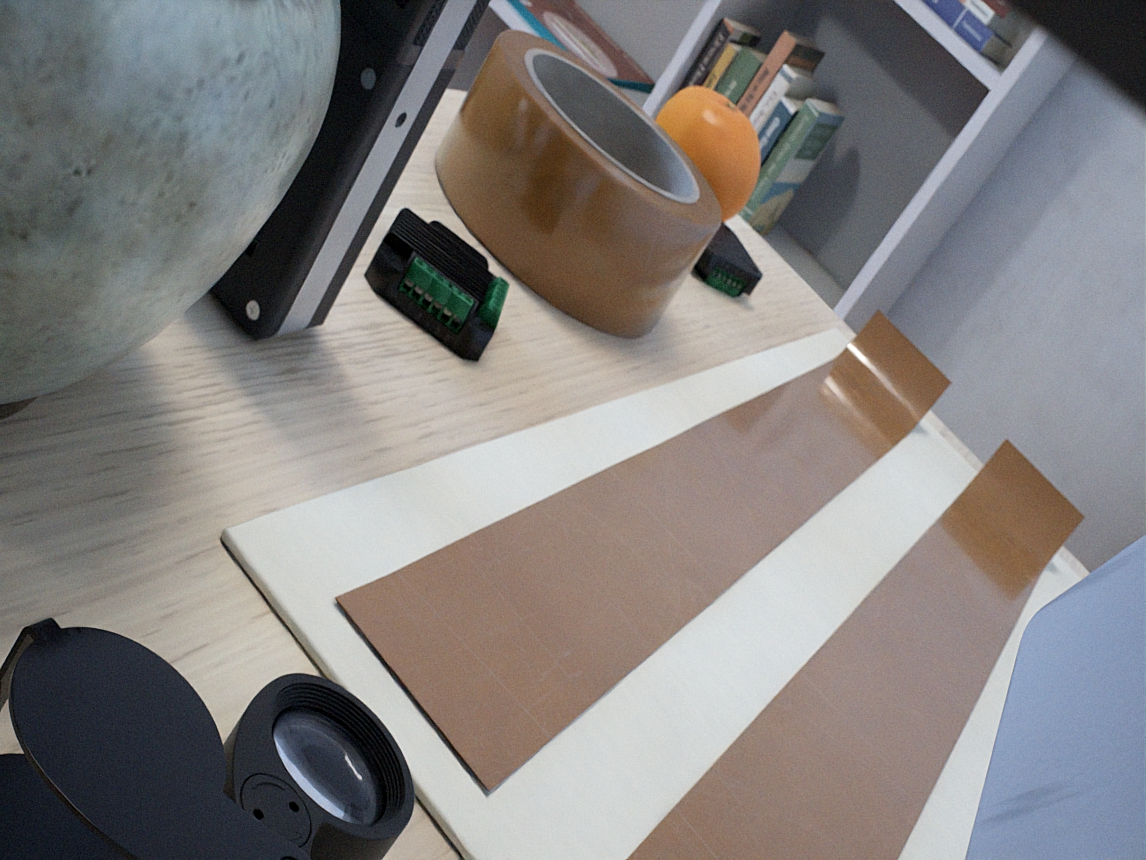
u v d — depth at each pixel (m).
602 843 0.269
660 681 0.327
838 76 2.073
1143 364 1.931
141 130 0.191
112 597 0.237
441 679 0.272
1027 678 0.088
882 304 1.988
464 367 0.388
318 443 0.312
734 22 1.886
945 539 0.542
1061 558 0.645
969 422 2.063
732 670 0.354
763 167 1.872
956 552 0.539
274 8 0.206
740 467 0.457
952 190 1.817
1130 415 1.947
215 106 0.199
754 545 0.419
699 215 0.476
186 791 0.181
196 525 0.265
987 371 2.040
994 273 2.018
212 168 0.205
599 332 0.474
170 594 0.246
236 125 0.204
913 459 0.595
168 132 0.194
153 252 0.209
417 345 0.379
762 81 1.858
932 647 0.450
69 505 0.246
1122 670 0.078
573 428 0.397
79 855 0.193
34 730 0.171
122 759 0.177
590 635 0.320
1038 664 0.088
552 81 0.512
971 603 0.507
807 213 2.123
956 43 1.687
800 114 1.837
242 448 0.292
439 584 0.296
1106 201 1.929
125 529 0.251
